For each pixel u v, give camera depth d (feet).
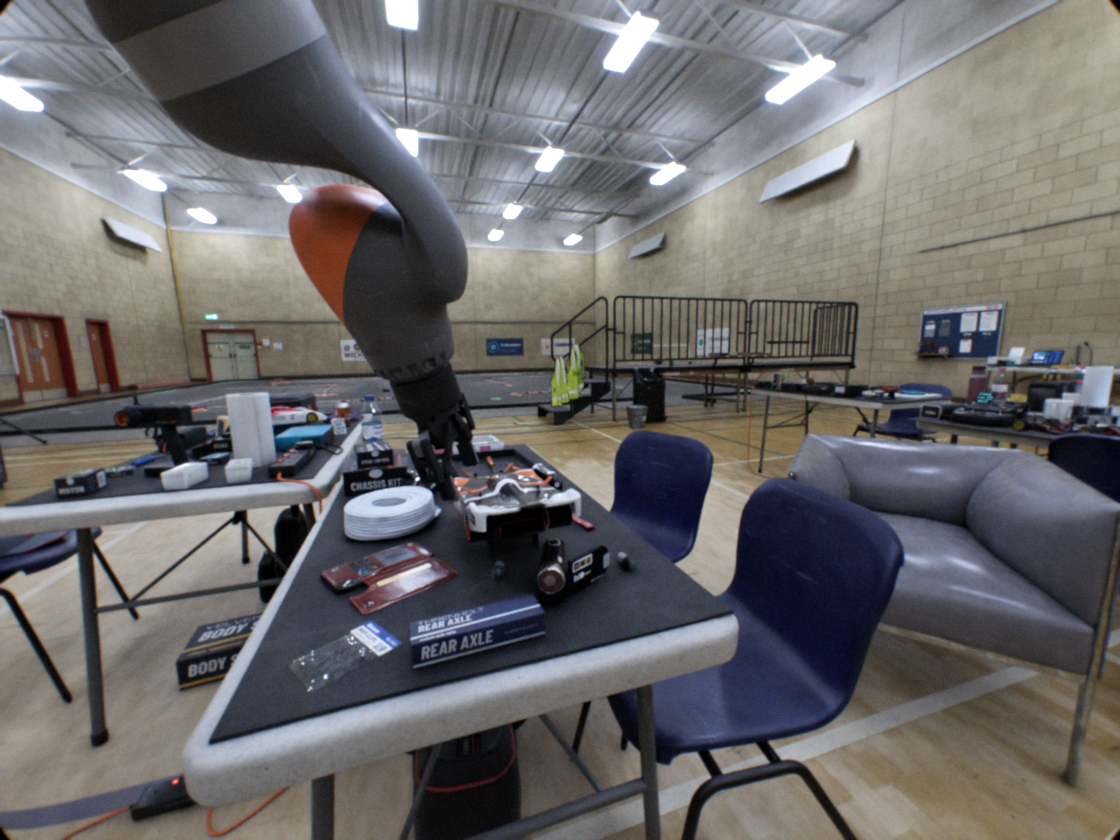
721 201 43.700
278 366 62.457
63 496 3.703
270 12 0.988
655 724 2.477
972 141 24.321
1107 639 3.434
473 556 2.535
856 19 28.854
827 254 32.996
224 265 58.914
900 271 28.174
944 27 25.266
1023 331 22.772
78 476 3.736
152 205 53.875
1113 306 19.879
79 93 36.133
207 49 0.959
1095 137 20.043
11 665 5.331
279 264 60.788
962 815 3.457
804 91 34.009
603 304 72.370
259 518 9.844
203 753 1.334
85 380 41.102
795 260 35.778
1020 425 5.940
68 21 28.033
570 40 30.231
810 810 3.494
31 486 12.657
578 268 73.947
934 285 26.413
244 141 1.094
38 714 4.595
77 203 41.842
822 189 33.044
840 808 3.509
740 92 36.356
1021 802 3.545
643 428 20.141
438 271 1.427
